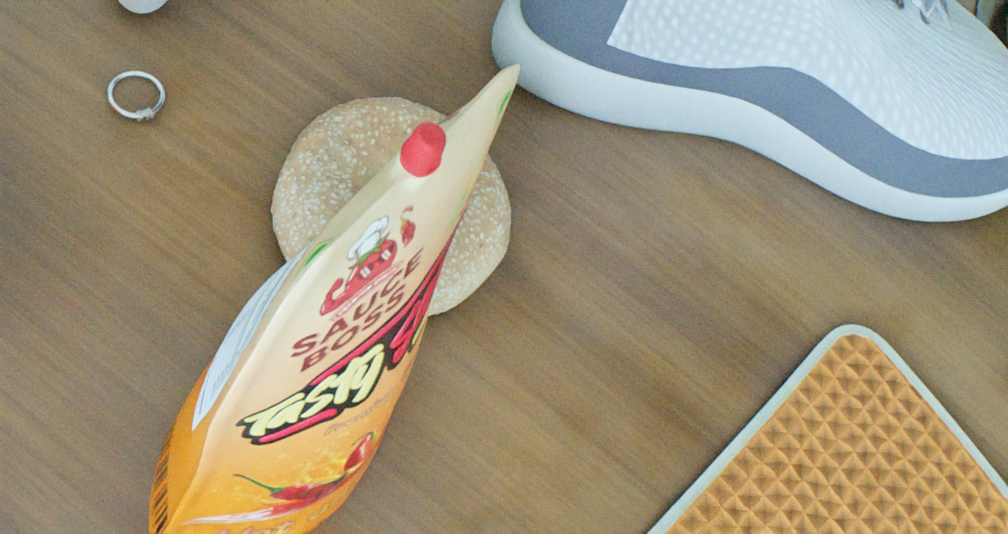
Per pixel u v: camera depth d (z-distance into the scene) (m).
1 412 0.493
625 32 0.499
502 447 0.489
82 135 0.541
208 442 0.361
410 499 0.481
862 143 0.506
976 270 0.523
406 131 0.515
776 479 0.480
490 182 0.507
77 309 0.510
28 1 0.568
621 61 0.514
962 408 0.495
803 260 0.523
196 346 0.505
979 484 0.478
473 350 0.505
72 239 0.522
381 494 0.481
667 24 0.488
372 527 0.476
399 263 0.331
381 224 0.315
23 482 0.483
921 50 0.469
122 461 0.486
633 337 0.508
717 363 0.503
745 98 0.520
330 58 0.559
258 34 0.563
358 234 0.309
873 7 0.462
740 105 0.524
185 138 0.541
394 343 0.368
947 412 0.494
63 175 0.534
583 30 0.509
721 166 0.541
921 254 0.525
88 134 0.542
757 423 0.490
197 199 0.530
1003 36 0.576
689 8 0.477
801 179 0.540
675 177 0.538
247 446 0.380
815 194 0.537
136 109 0.547
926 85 0.472
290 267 0.371
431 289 0.375
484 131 0.332
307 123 0.545
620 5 0.488
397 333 0.365
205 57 0.558
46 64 0.555
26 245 0.521
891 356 0.502
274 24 0.565
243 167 0.536
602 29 0.503
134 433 0.491
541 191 0.534
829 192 0.537
